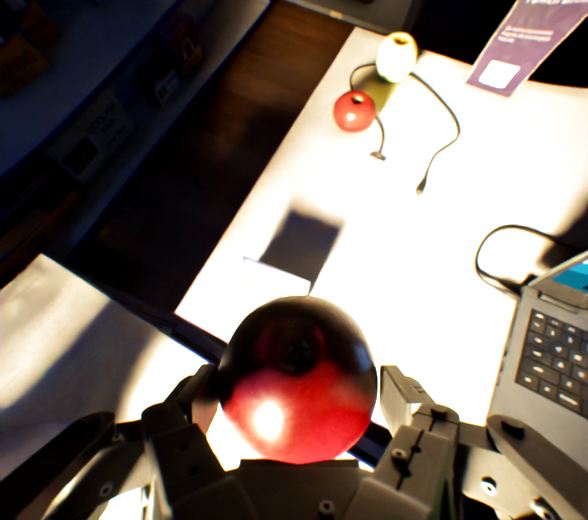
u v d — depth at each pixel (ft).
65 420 1.499
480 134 1.968
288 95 5.475
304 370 0.392
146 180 4.871
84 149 4.189
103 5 3.749
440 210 1.783
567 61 4.963
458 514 0.296
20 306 1.679
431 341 1.537
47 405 1.521
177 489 0.213
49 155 3.823
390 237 1.724
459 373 1.488
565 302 1.537
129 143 4.757
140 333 1.636
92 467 0.303
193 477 0.223
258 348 0.409
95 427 0.310
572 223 1.761
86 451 0.283
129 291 4.274
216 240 4.539
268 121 5.279
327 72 2.135
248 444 0.417
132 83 4.894
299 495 0.231
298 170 1.867
